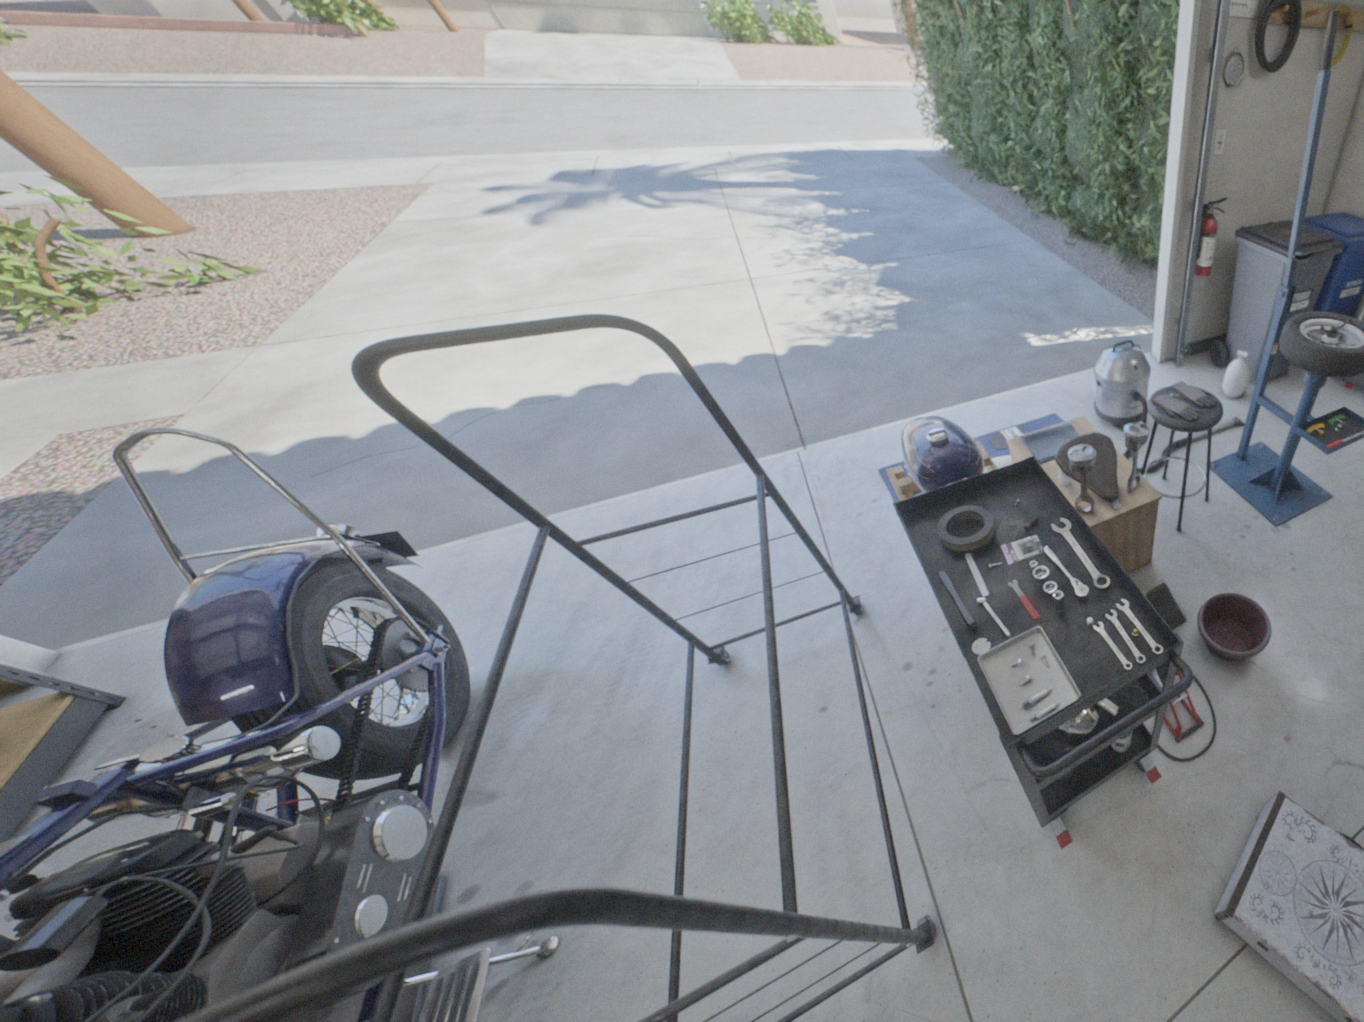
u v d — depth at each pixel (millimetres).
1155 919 1364
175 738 978
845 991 1231
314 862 1042
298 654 1184
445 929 364
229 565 1185
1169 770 1637
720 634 1888
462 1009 1034
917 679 1807
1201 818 1543
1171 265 3073
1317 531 2459
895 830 1475
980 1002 1231
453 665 1621
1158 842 1492
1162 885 1418
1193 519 2470
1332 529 2475
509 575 2019
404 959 351
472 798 1472
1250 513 2523
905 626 1957
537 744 1584
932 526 1287
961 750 1644
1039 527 1306
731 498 2392
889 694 1762
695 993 716
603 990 1209
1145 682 1354
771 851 1422
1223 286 3429
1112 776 1483
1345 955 1195
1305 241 2785
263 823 1066
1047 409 3079
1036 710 961
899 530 2309
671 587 2023
